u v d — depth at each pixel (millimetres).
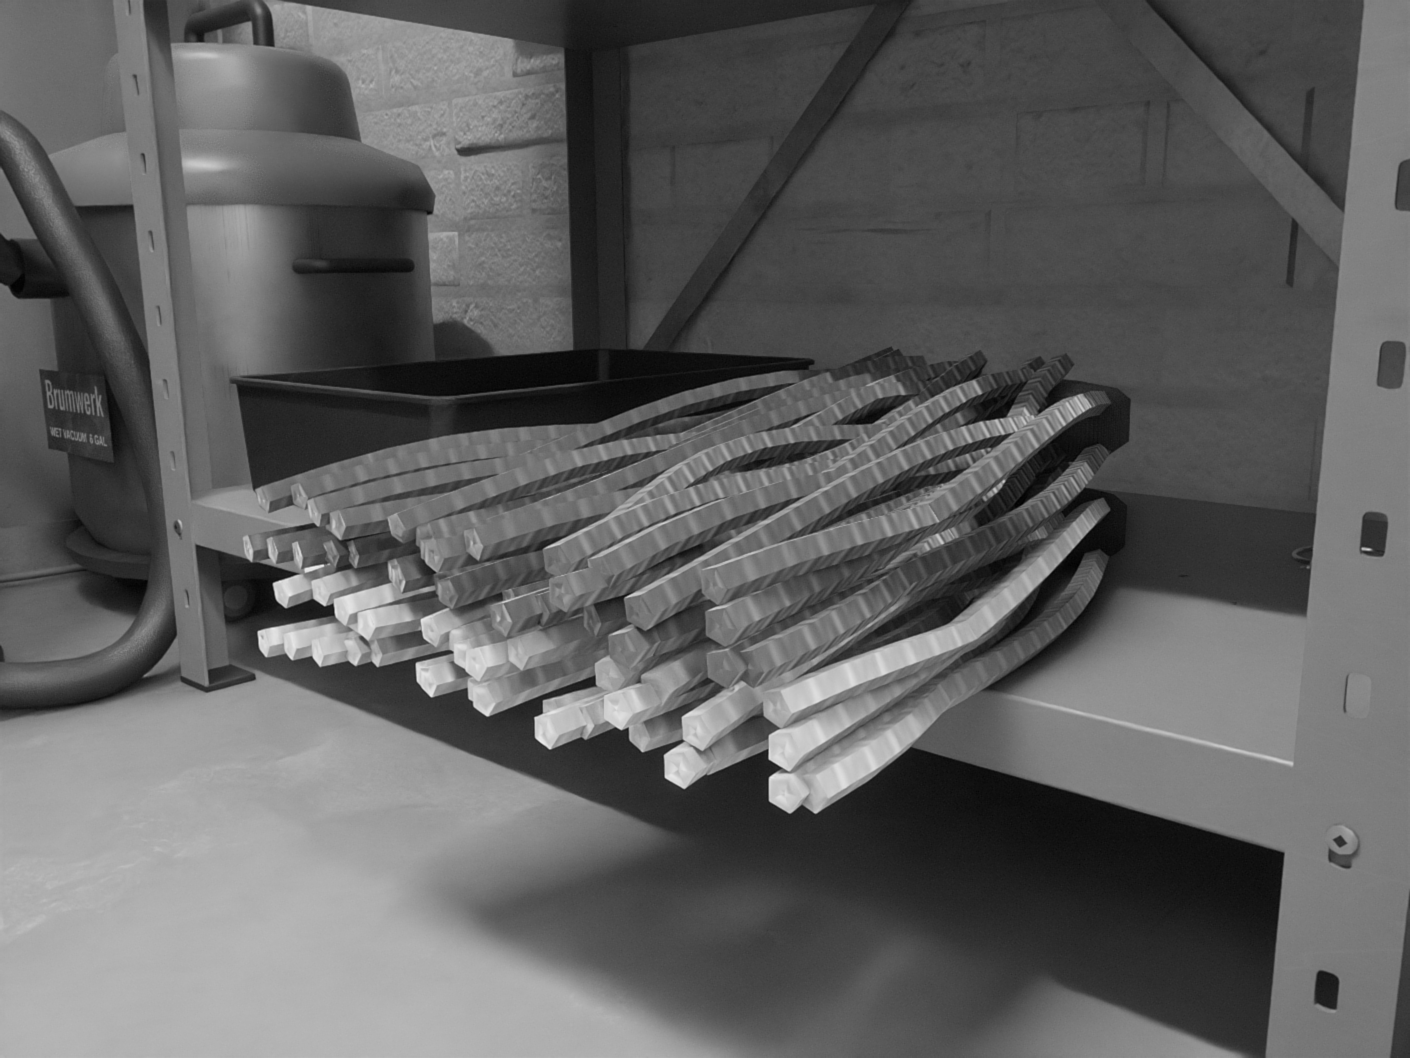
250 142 997
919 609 532
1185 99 801
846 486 446
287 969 539
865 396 598
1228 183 810
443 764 759
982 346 943
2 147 855
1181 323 843
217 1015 506
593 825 675
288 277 1008
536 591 425
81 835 669
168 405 860
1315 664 384
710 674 362
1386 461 362
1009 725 463
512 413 747
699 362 1046
